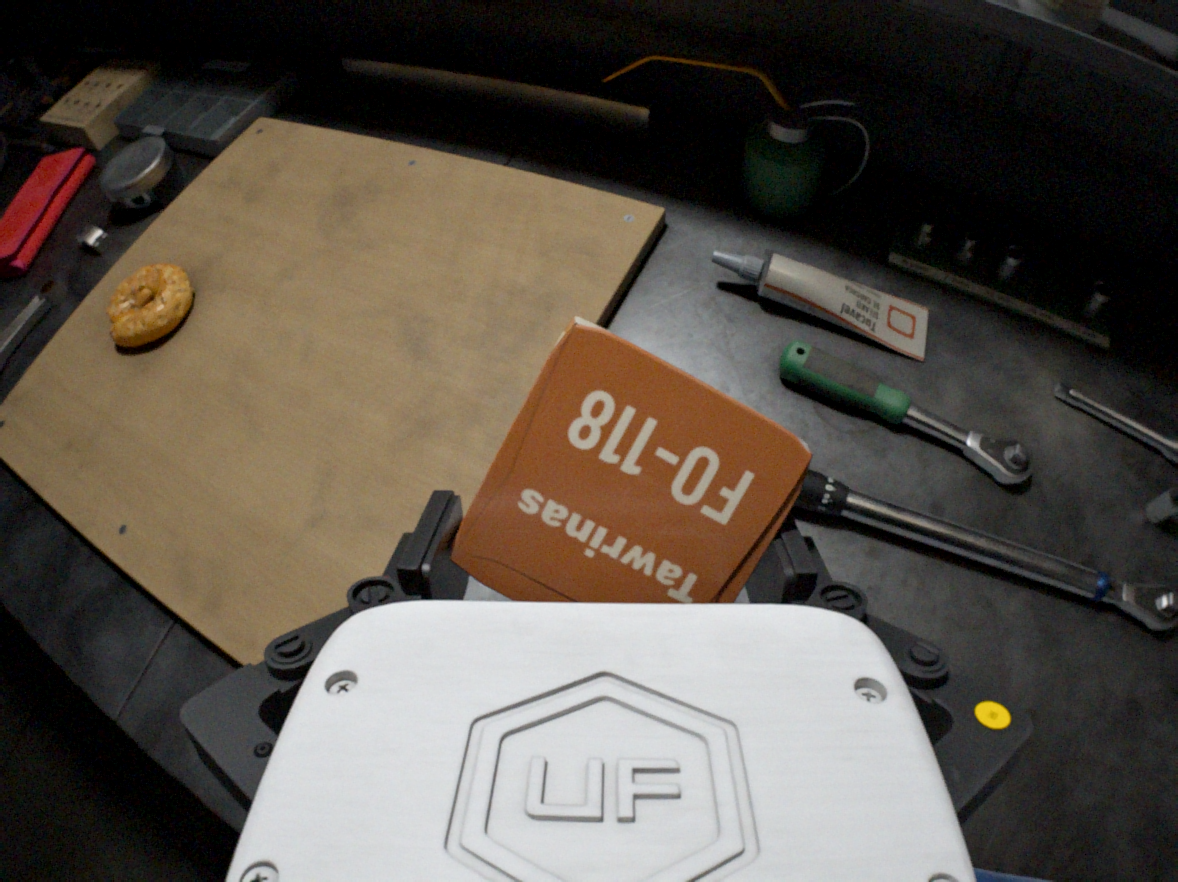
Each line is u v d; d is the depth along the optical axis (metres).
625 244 0.544
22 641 1.331
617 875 0.067
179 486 0.469
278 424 0.488
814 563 0.144
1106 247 0.535
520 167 0.631
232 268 0.579
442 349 0.507
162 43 0.914
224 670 0.415
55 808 1.131
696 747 0.085
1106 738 0.339
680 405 0.151
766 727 0.087
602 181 0.611
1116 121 0.436
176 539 0.447
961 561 0.410
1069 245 0.536
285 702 0.123
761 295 0.513
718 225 0.571
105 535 0.453
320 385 0.502
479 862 0.069
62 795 1.146
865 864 0.066
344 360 0.511
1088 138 0.466
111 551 0.446
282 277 0.565
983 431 0.454
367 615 0.112
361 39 0.770
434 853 0.069
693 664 0.099
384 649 0.104
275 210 0.613
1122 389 0.459
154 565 0.438
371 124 0.697
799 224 0.565
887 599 0.404
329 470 0.465
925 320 0.503
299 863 0.068
